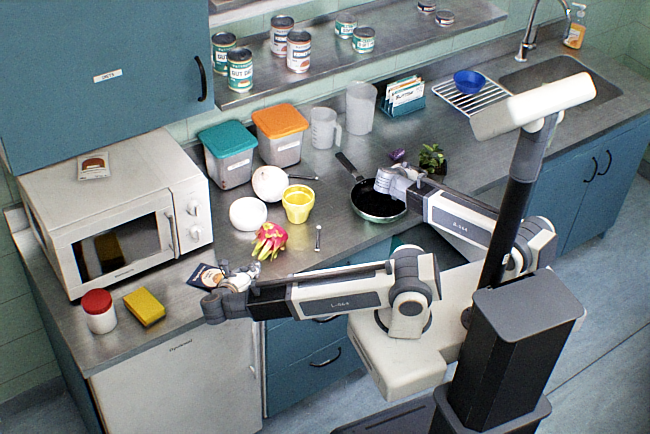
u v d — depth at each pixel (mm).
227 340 2260
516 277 1830
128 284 2123
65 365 2403
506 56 3192
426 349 1771
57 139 1752
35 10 1523
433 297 1731
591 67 3174
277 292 1795
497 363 1607
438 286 1705
